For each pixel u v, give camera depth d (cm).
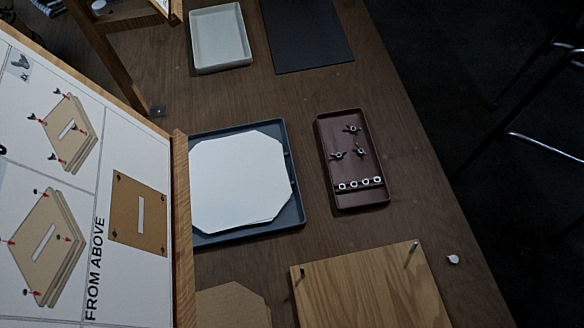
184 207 40.0
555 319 133.1
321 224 61.3
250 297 54.9
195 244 60.0
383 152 68.1
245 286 56.6
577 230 149.8
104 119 36.1
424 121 181.5
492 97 187.6
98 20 57.0
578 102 183.6
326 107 74.3
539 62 198.8
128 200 34.8
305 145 69.7
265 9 91.1
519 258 144.8
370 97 75.2
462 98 188.1
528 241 148.2
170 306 34.4
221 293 55.4
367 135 69.6
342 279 55.3
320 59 81.1
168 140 44.6
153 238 35.9
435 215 61.3
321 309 53.2
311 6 90.9
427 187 64.0
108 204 32.5
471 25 216.6
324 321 52.4
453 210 61.6
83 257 28.3
